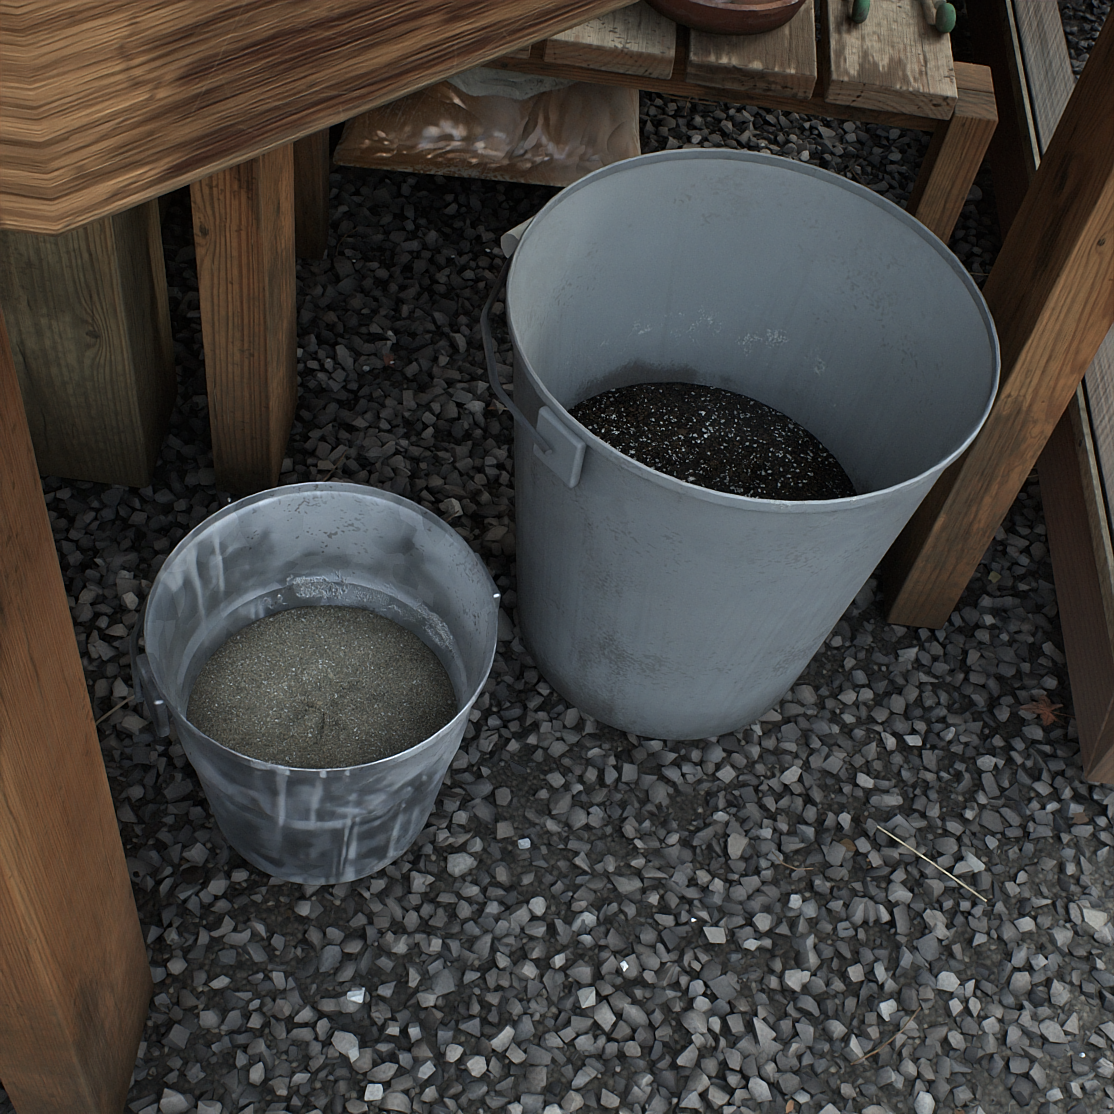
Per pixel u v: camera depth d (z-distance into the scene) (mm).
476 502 1037
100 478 1000
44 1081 671
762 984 855
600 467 734
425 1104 796
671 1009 839
